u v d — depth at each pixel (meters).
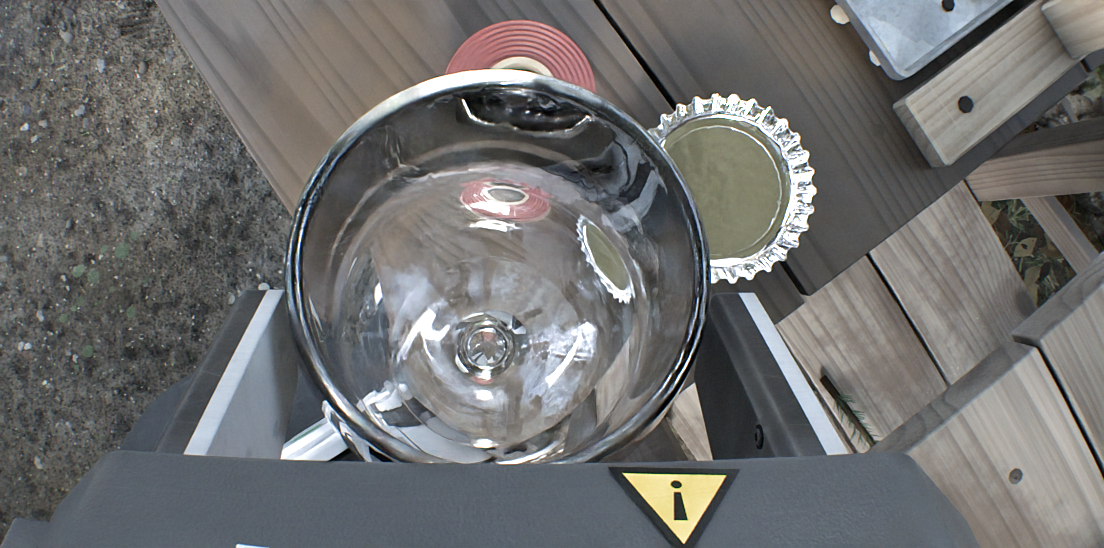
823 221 0.464
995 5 0.450
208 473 0.085
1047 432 0.365
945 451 0.366
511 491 0.086
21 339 1.206
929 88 0.437
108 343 1.203
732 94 0.444
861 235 0.464
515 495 0.086
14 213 1.201
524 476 0.088
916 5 0.455
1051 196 0.890
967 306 0.980
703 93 0.463
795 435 0.112
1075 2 0.398
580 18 0.463
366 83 0.466
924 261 0.979
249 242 1.194
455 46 0.465
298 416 1.028
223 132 1.191
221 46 0.467
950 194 0.976
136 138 1.193
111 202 1.197
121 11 1.188
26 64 1.194
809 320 0.984
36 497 1.214
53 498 1.213
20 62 1.194
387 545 0.079
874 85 0.461
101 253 1.199
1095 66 0.457
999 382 0.365
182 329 1.200
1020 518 0.366
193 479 0.084
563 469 0.089
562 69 0.438
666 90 0.464
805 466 0.090
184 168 1.193
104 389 1.206
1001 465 0.366
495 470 0.089
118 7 1.188
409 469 0.088
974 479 0.366
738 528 0.082
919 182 0.462
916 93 0.438
